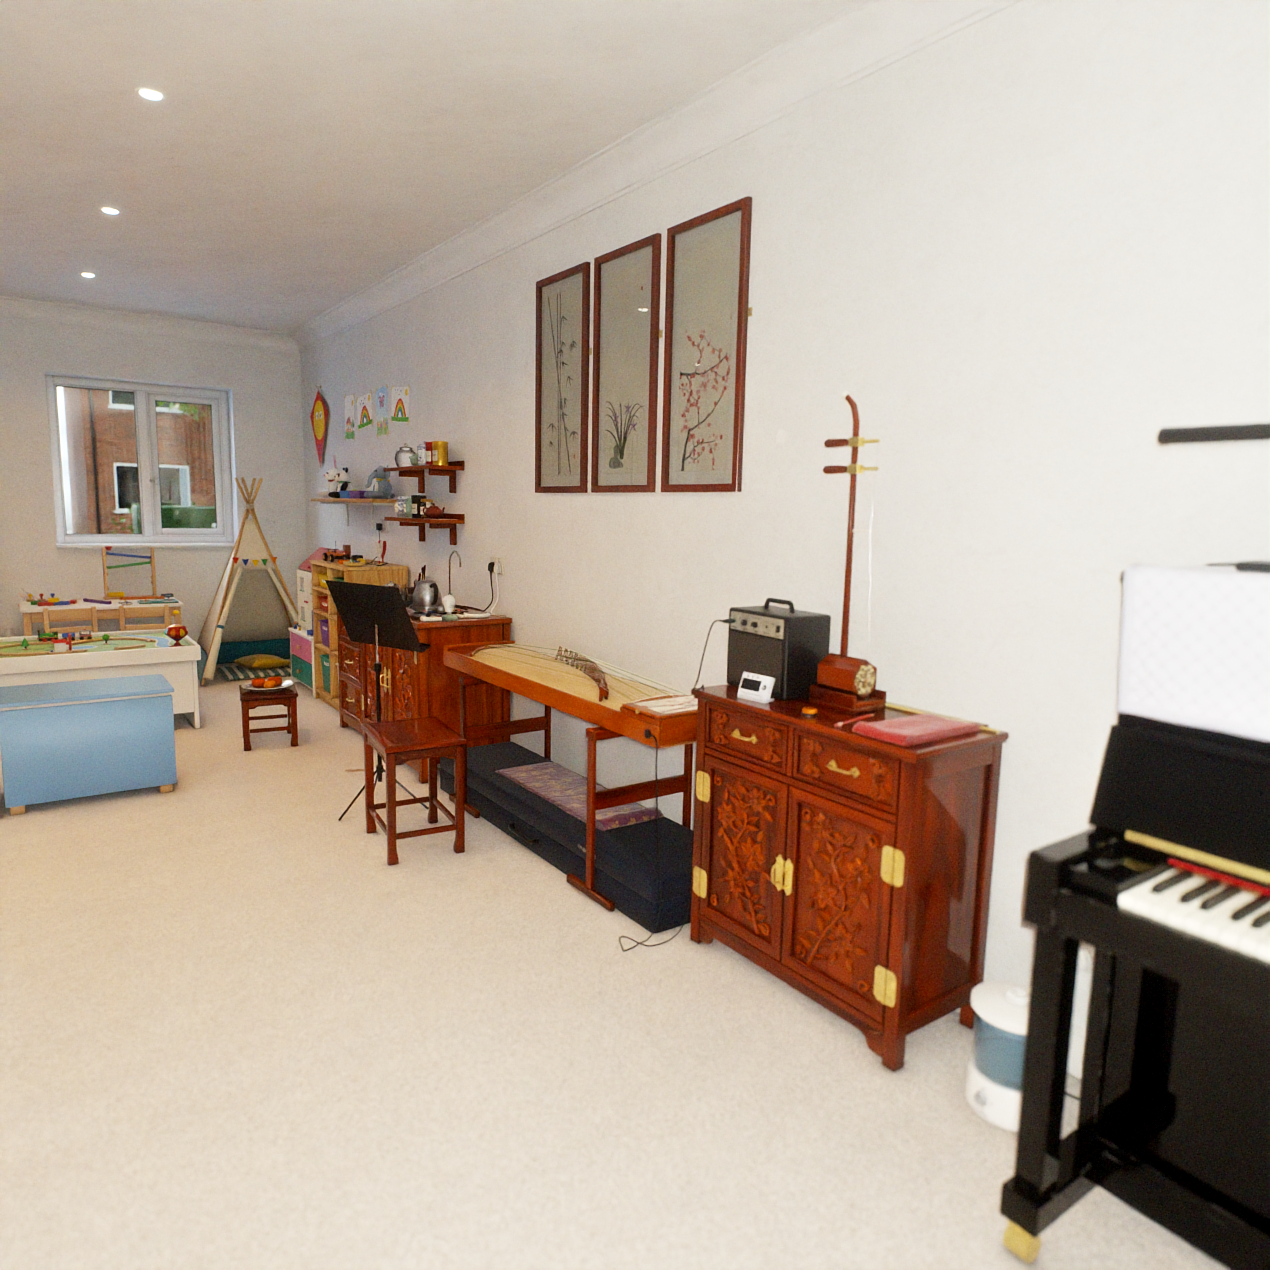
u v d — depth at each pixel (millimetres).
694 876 2622
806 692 2446
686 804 3139
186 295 5653
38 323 6022
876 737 2022
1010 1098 1853
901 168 2303
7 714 3501
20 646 4877
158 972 2413
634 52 2518
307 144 3219
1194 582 1422
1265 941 1218
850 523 2310
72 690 3756
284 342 6915
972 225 2147
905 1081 2020
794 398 2666
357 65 2629
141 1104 1886
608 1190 1678
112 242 4514
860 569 2499
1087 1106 1667
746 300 2795
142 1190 1652
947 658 2283
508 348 4146
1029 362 2050
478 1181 1693
